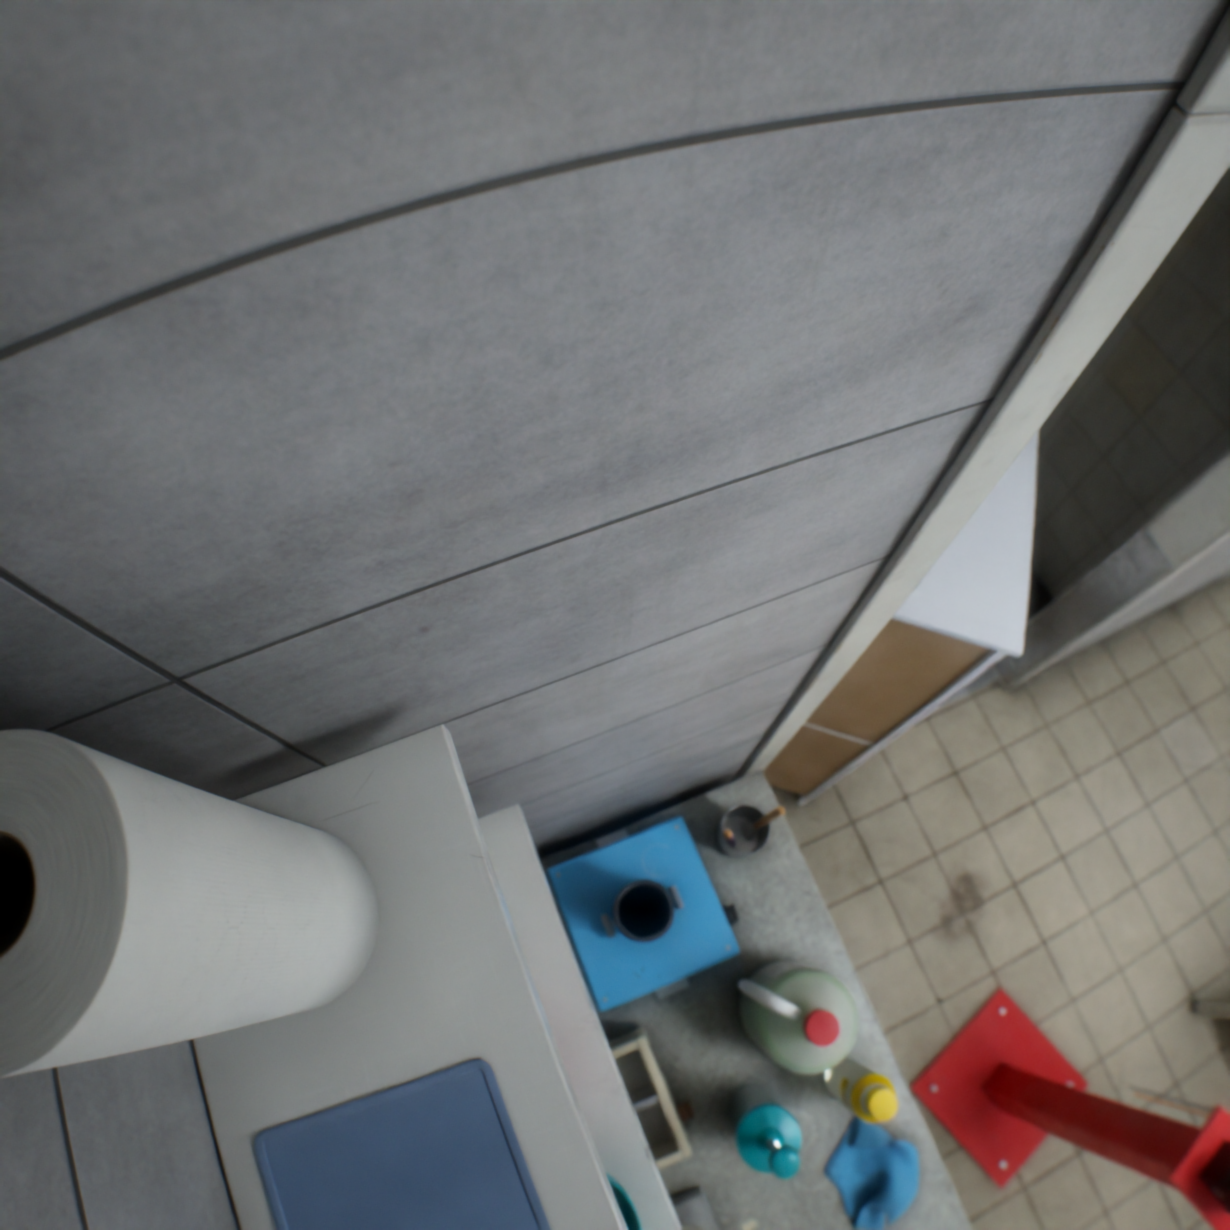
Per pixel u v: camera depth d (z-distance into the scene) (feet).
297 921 0.951
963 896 6.814
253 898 0.838
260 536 0.877
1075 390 6.744
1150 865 6.888
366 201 0.556
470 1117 1.140
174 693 1.114
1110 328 1.169
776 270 0.819
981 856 6.979
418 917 1.288
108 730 1.126
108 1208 0.815
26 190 0.422
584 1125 1.163
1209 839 6.982
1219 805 7.138
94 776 0.645
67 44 0.359
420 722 1.670
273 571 0.951
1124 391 6.163
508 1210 1.075
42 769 0.647
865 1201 3.379
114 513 0.732
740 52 0.554
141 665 1.006
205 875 0.741
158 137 0.437
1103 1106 4.476
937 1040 6.247
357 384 0.732
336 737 1.551
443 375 0.772
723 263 0.780
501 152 0.565
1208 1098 5.874
